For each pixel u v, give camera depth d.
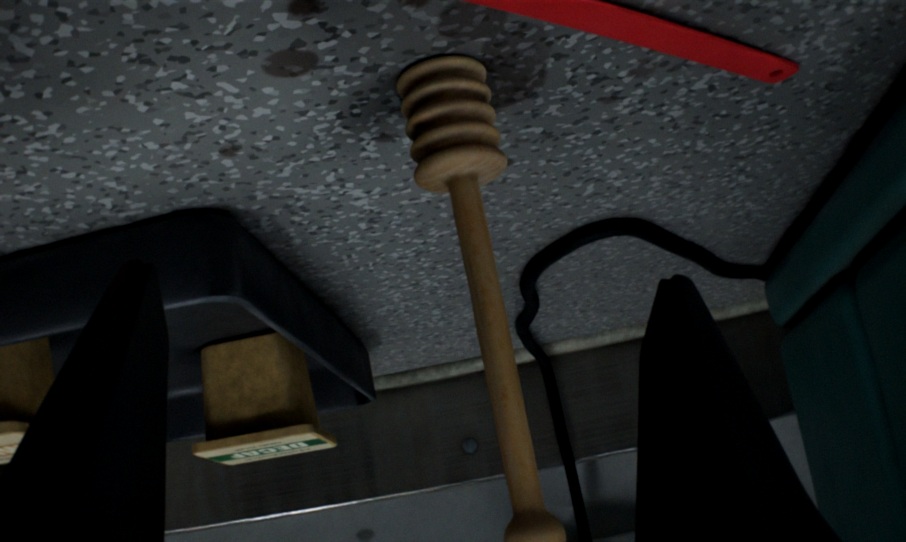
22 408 0.288
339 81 0.211
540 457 0.514
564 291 0.421
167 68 0.190
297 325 0.312
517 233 0.334
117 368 0.078
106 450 0.075
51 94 0.189
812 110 0.273
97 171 0.227
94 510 0.072
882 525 0.325
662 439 0.090
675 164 0.297
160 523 0.093
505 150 0.264
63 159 0.217
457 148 0.201
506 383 0.194
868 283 0.304
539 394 0.523
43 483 0.068
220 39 0.185
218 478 0.524
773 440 0.077
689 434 0.082
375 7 0.185
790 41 0.228
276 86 0.207
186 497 0.523
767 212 0.364
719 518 0.075
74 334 0.340
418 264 0.347
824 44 0.232
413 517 0.526
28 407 0.292
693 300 0.089
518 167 0.278
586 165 0.285
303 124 0.227
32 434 0.071
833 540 0.069
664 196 0.325
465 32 0.201
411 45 0.202
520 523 0.185
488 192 0.292
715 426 0.078
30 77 0.181
